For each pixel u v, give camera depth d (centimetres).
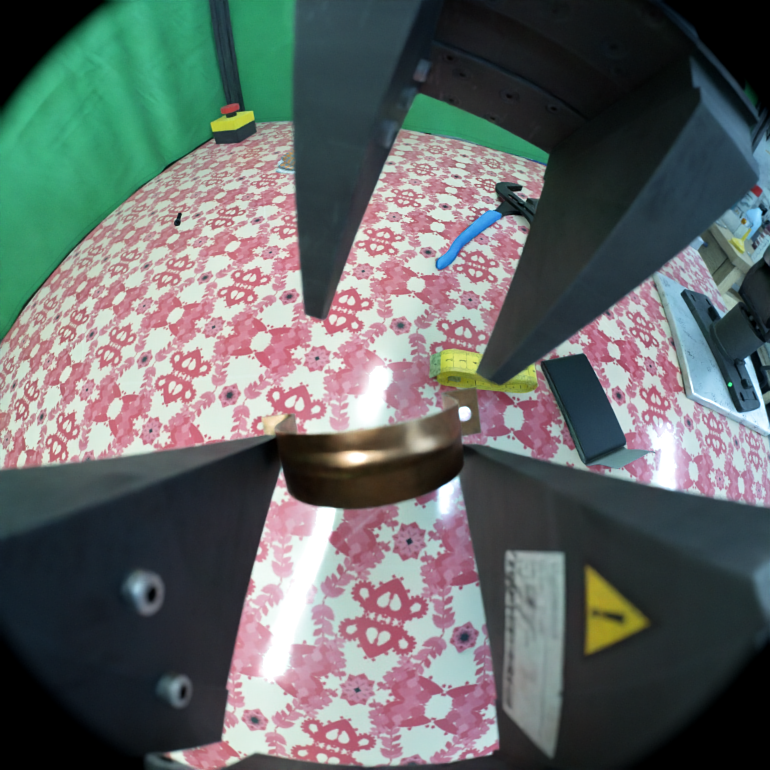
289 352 24.6
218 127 46.1
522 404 23.2
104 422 20.5
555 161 8.0
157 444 20.1
